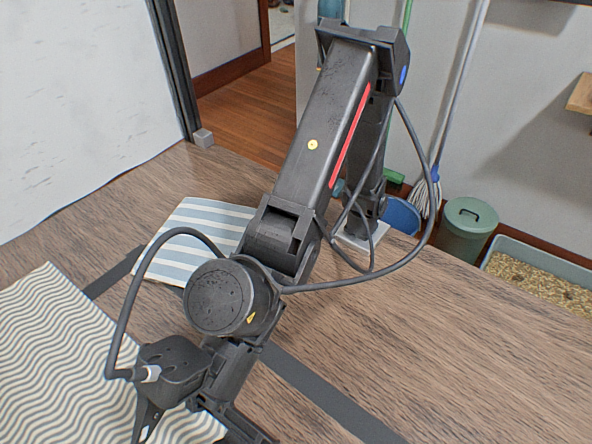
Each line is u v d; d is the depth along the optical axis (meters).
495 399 0.546
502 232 1.771
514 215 1.703
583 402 0.541
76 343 0.617
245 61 3.292
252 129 2.707
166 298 0.678
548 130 1.416
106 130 0.865
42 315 0.655
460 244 1.601
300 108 2.137
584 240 1.572
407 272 0.710
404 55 0.429
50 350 0.609
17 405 0.549
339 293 0.679
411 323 0.634
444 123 1.655
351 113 0.377
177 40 0.854
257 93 3.104
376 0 1.530
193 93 0.952
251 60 3.345
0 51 0.643
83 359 0.597
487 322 0.634
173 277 0.694
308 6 1.734
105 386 0.567
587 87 1.161
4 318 0.652
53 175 0.808
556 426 0.519
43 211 0.823
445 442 0.507
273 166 2.388
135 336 0.625
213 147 1.019
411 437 0.512
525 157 1.525
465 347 0.603
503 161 1.591
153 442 0.512
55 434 0.521
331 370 0.580
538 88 1.357
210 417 0.533
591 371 0.572
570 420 0.524
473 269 0.713
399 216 1.808
